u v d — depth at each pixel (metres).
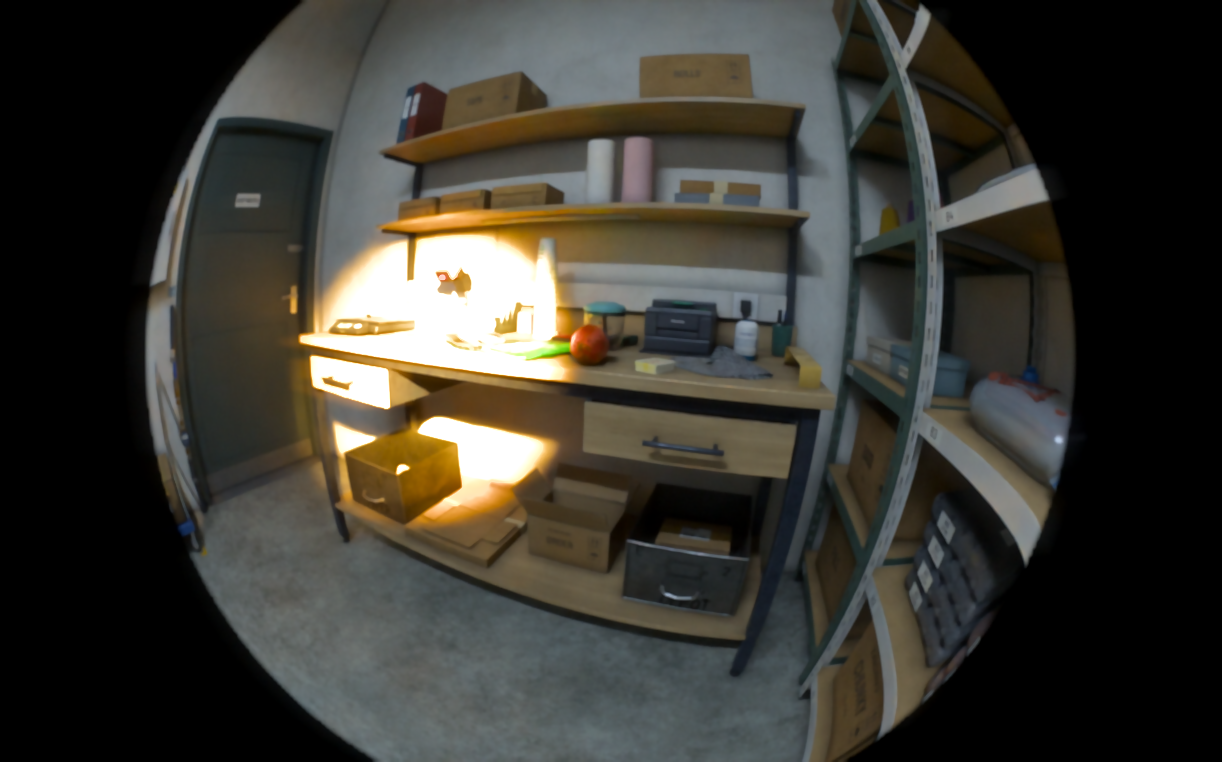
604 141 1.267
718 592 0.976
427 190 1.716
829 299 1.281
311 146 1.777
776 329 1.219
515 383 0.981
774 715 0.705
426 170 1.706
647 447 0.876
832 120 1.169
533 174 1.546
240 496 1.375
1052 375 0.405
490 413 1.751
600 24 1.363
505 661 0.965
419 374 1.256
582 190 1.495
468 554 1.176
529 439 1.707
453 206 1.441
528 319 1.489
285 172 1.640
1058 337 0.369
